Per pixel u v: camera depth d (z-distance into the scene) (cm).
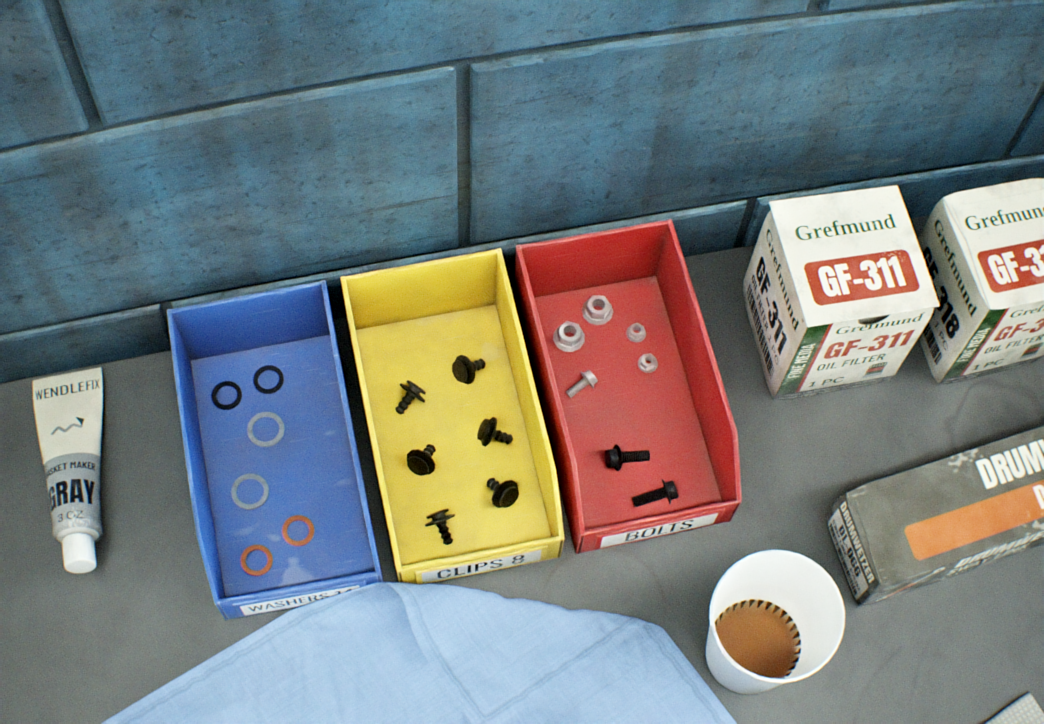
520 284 92.7
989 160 98.1
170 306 92.4
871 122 89.2
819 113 87.0
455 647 87.0
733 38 77.8
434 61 74.2
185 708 84.8
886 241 87.2
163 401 94.2
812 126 88.3
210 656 86.5
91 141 73.5
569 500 88.6
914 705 85.9
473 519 90.7
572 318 97.2
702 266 99.6
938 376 95.2
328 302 89.3
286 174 80.9
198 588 88.5
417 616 86.2
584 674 86.5
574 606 88.6
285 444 92.7
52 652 86.2
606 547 90.2
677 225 96.6
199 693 85.3
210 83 71.5
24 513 90.3
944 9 79.0
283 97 74.6
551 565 89.8
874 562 84.5
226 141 76.5
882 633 88.0
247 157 78.4
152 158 76.2
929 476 87.1
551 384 87.1
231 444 92.6
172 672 86.0
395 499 91.2
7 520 90.0
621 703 85.7
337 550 89.6
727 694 86.2
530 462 92.5
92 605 87.7
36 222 79.0
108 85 69.5
